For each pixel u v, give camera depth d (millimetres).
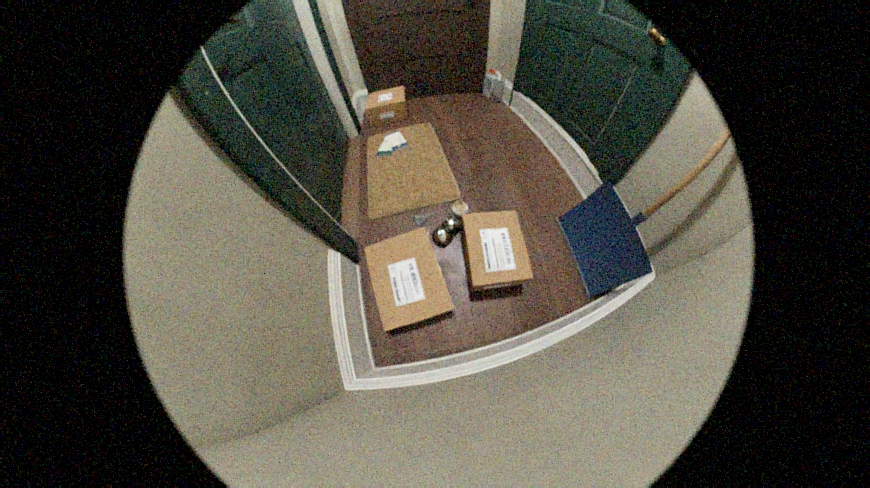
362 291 698
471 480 74
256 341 194
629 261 465
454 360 525
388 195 843
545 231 752
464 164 910
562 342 387
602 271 584
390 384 405
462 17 582
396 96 1008
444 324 643
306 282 396
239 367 136
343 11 360
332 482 60
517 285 677
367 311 671
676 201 275
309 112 544
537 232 752
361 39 633
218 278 148
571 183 850
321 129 680
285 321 285
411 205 817
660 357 94
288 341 273
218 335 121
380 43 711
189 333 68
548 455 76
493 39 770
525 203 807
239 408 93
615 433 54
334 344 434
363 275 724
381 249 667
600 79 360
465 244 651
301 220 410
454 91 1245
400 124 1096
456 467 96
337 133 868
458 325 639
